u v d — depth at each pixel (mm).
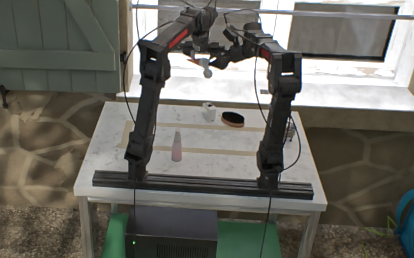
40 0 2129
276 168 1592
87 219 1756
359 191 2665
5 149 2678
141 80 1543
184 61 2572
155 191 1661
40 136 2615
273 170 1597
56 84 2349
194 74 2560
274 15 2419
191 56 1822
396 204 2695
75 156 2670
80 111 2513
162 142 1922
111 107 2155
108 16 2160
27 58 2256
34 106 2516
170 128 2014
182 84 2484
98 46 2215
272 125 1506
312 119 2389
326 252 2619
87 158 1819
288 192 1626
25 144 2650
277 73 1411
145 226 2087
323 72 2532
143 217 2135
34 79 2337
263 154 1578
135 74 2574
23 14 2165
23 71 2316
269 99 2389
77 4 2113
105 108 2146
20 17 2173
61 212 2848
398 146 2494
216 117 2099
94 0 2123
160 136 1960
